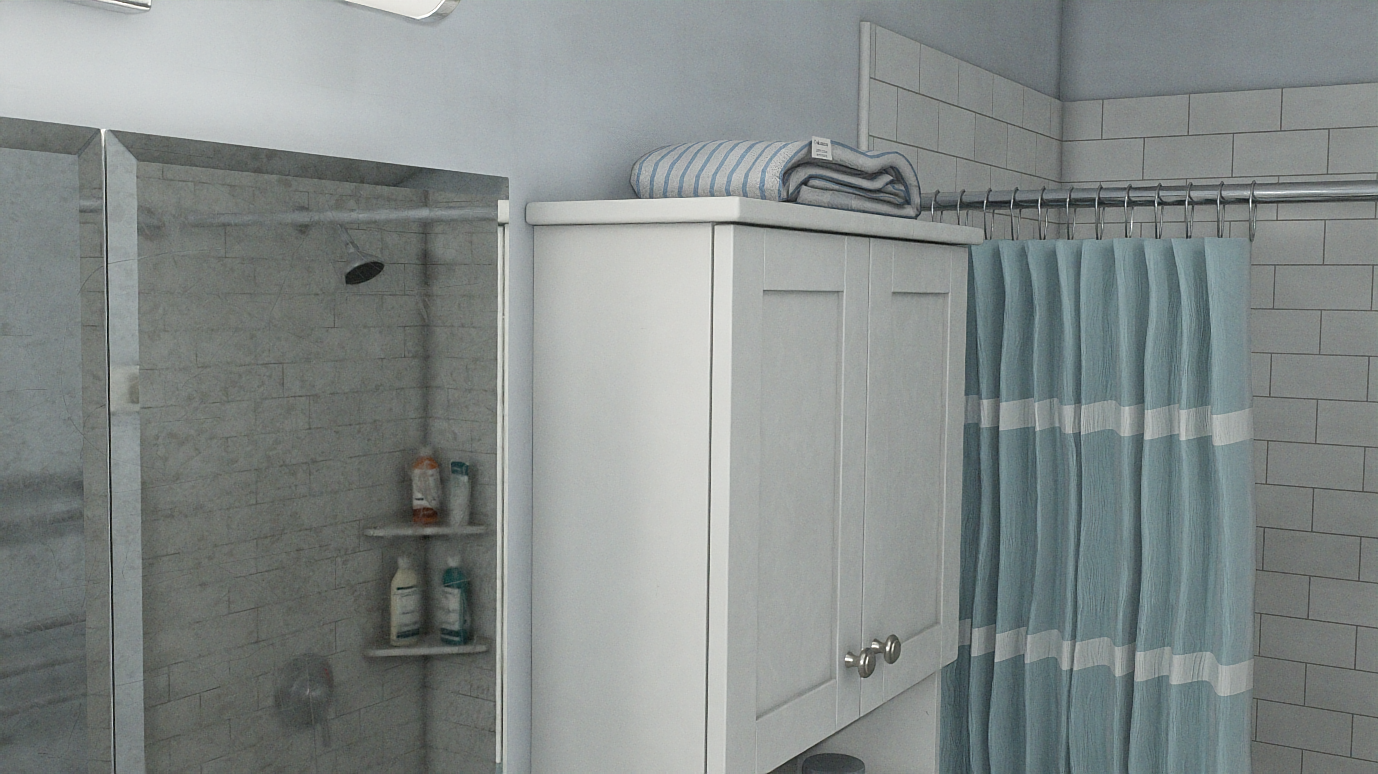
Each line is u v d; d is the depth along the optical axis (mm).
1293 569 2364
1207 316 1637
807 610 1305
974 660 1781
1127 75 2482
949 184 2075
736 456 1162
